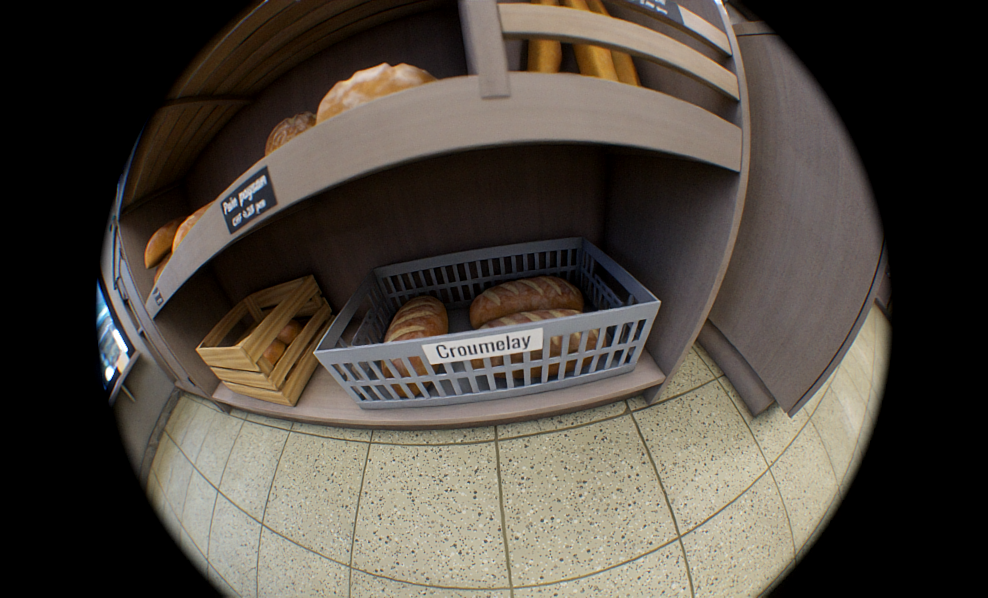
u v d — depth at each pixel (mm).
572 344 363
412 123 124
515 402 377
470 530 275
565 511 286
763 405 267
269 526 192
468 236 529
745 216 285
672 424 368
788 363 204
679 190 254
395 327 420
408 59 265
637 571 156
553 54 204
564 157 427
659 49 75
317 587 116
